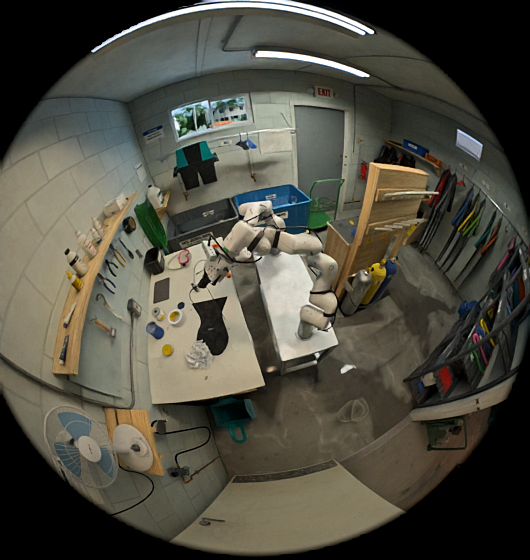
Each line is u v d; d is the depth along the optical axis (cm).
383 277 146.0
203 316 111.2
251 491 60.2
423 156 141.7
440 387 72.0
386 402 118.0
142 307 113.8
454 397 49.5
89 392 38.2
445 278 188.4
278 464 100.0
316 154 228.0
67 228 49.0
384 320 176.9
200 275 134.3
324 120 182.5
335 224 169.9
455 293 166.3
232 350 96.3
